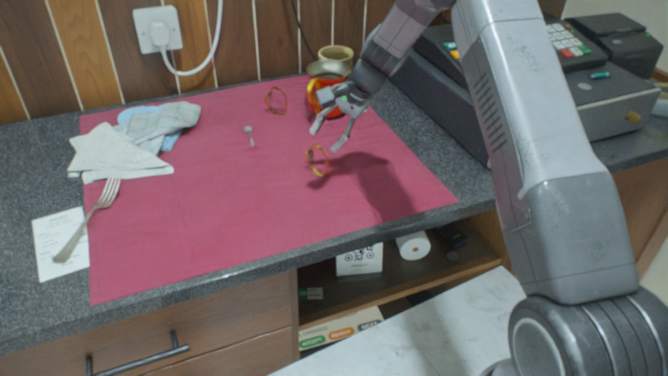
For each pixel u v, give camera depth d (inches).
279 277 33.05
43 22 40.05
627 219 48.16
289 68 50.94
